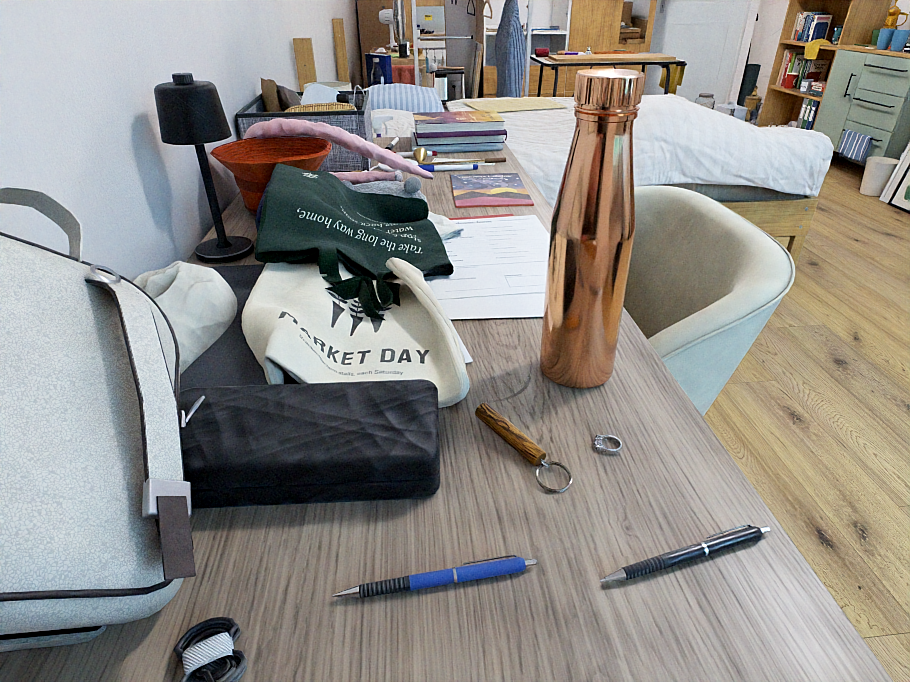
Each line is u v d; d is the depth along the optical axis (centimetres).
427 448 44.2
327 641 36.0
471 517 44.4
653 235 109.7
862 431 170.0
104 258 66.5
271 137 108.8
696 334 74.0
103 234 66.6
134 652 35.5
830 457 160.7
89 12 66.5
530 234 94.3
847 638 36.0
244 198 102.5
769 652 35.3
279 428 46.3
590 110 45.7
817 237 301.0
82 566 31.5
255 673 34.3
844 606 122.1
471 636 36.2
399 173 117.7
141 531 34.8
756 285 76.3
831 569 129.9
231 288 74.4
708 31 550.9
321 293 69.4
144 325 39.9
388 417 47.4
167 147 86.1
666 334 75.8
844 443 165.6
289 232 77.1
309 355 56.5
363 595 38.0
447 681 33.9
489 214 103.5
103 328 40.1
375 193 97.6
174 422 37.7
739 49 566.8
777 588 39.0
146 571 34.0
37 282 37.9
